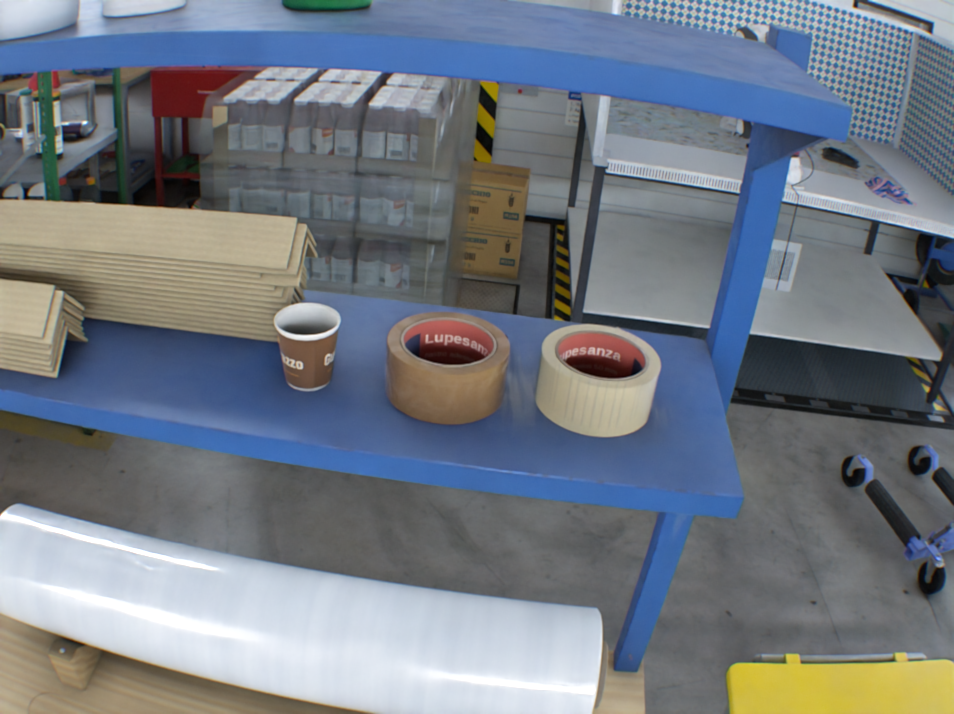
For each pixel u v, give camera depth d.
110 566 0.917
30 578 0.902
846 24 3.774
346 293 2.645
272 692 0.920
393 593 0.944
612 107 3.780
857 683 1.028
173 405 0.672
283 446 0.652
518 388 0.741
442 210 2.784
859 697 1.005
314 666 0.885
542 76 0.483
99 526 0.985
